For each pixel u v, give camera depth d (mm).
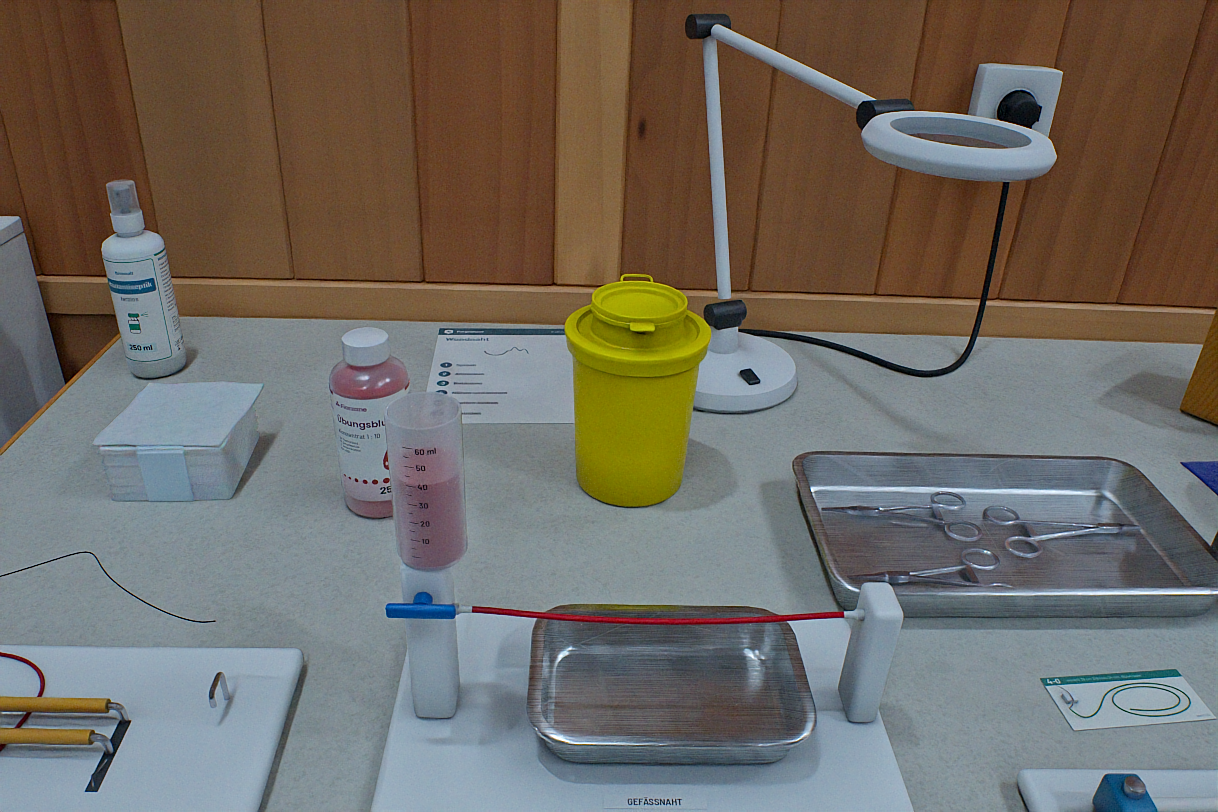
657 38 902
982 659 595
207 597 621
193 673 538
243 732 501
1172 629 624
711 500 746
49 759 477
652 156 960
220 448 697
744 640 574
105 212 978
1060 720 550
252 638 589
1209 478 797
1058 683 576
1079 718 550
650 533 704
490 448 803
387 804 470
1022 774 498
